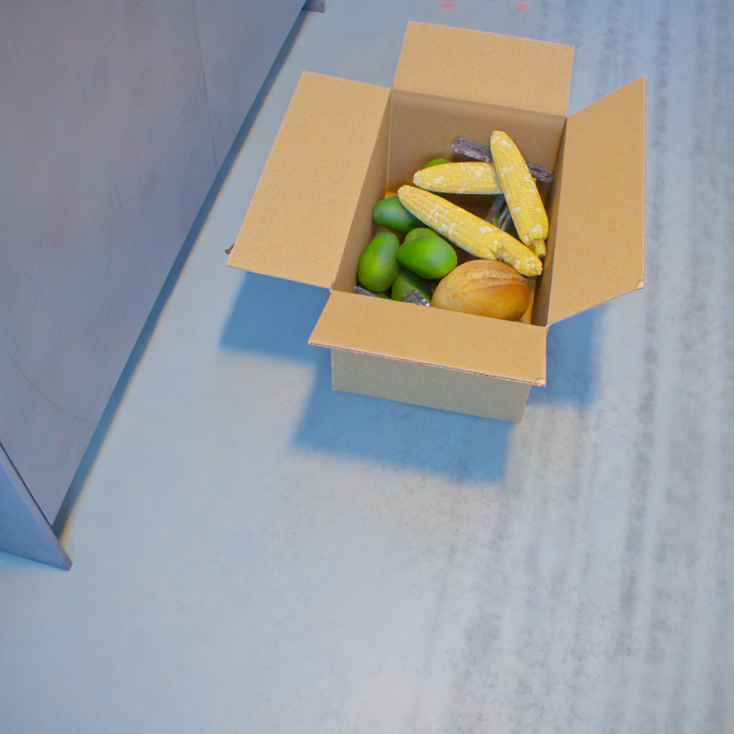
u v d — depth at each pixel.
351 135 1.233
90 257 0.985
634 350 1.306
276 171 1.182
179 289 1.356
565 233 1.127
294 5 1.545
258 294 1.353
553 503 1.167
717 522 1.152
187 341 1.303
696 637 1.065
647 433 1.228
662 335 1.323
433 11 1.770
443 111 1.311
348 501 1.165
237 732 0.997
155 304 1.340
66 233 0.916
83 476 1.177
